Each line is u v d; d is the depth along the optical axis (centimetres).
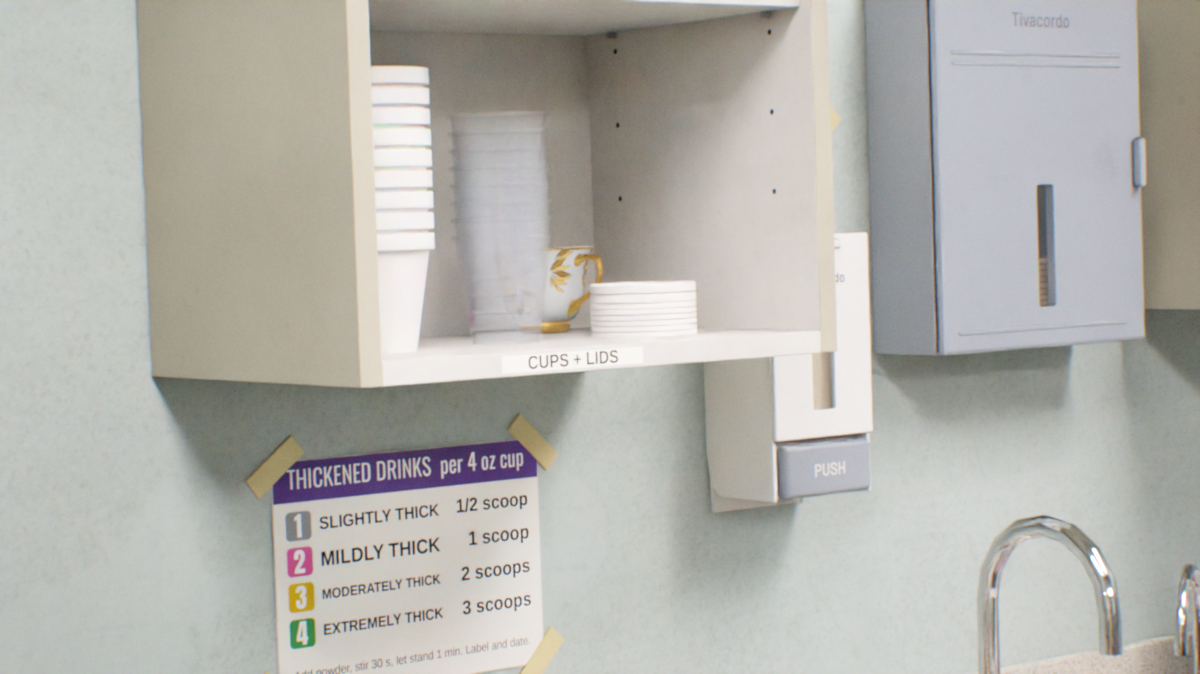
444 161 212.9
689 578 232.6
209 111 188.9
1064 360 262.7
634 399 228.4
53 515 194.1
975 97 240.0
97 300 196.1
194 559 201.6
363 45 173.6
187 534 201.2
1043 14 245.5
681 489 231.9
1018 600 259.1
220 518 202.9
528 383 221.2
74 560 195.3
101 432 196.5
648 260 216.6
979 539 255.5
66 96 194.2
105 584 196.9
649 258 216.5
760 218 204.6
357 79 173.3
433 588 215.2
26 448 192.7
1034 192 245.1
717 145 208.4
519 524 220.5
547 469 222.1
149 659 199.3
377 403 211.8
